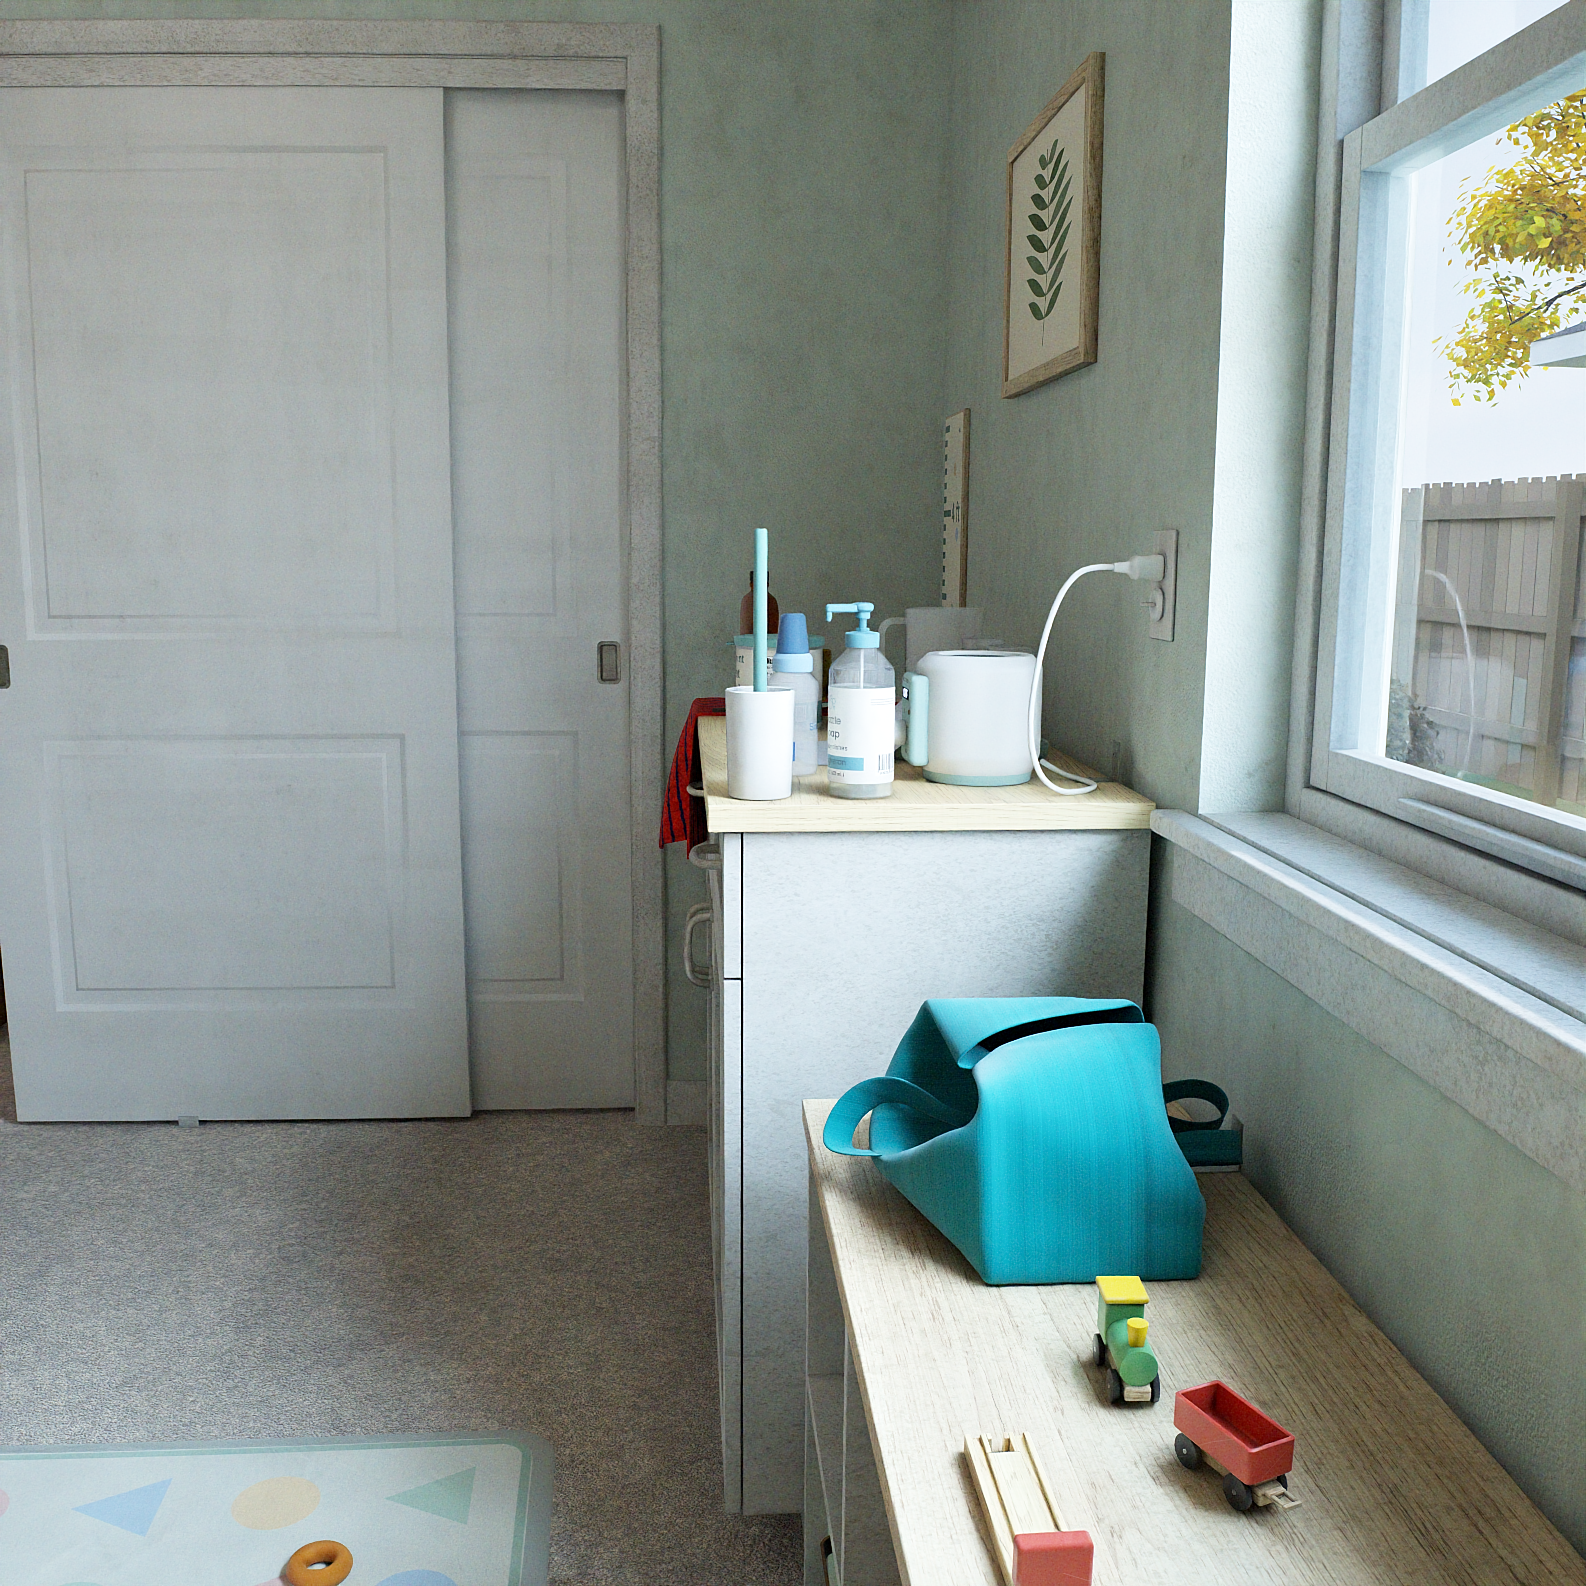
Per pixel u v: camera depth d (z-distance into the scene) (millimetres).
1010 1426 905
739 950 1521
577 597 2866
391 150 2666
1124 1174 1088
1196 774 1440
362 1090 2957
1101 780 1642
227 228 2670
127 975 2886
